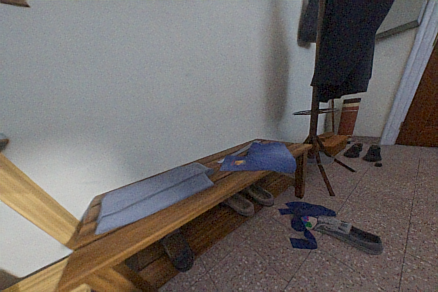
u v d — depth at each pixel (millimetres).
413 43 960
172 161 617
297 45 923
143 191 396
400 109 1130
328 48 531
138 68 462
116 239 278
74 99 395
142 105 495
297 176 718
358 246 486
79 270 227
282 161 507
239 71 703
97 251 257
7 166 322
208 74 611
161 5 454
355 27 488
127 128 487
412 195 682
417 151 1084
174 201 363
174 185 413
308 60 1047
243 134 840
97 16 380
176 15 485
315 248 510
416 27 926
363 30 486
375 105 1234
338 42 513
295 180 741
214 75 629
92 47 389
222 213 607
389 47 1043
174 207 347
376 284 398
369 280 409
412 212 595
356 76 557
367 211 634
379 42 1067
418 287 379
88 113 419
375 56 1112
